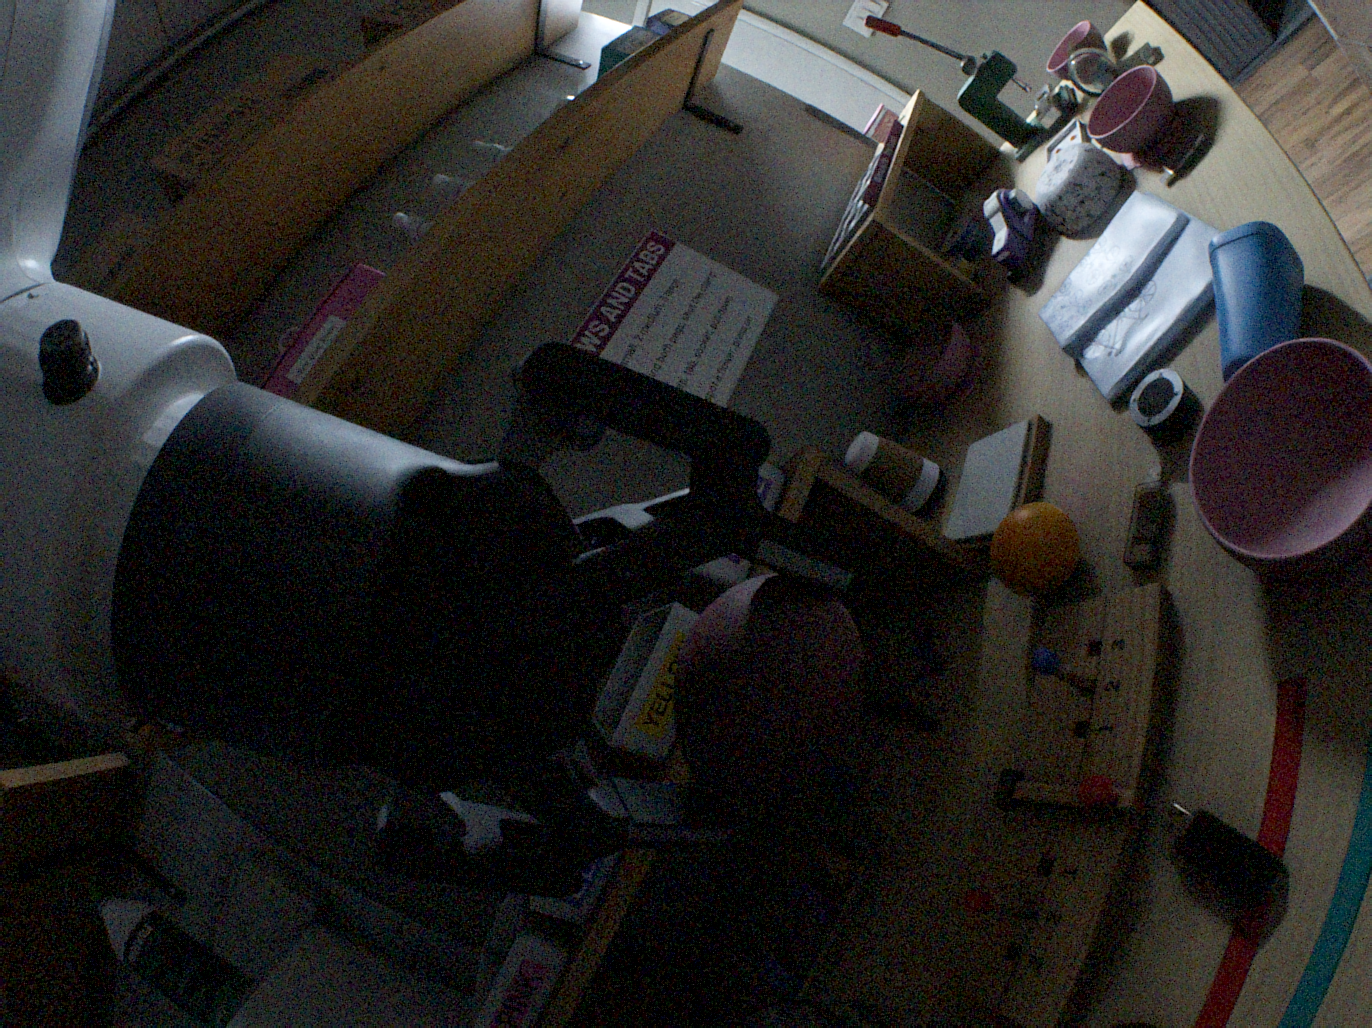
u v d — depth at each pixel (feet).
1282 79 1.816
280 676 0.228
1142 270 1.079
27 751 0.854
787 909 1.387
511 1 1.943
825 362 2.379
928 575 1.529
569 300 2.136
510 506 0.348
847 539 1.557
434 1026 0.972
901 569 1.577
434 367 1.765
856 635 0.499
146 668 0.195
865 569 1.698
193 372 0.258
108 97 1.579
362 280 1.359
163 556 0.194
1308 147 1.733
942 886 0.949
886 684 1.601
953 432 1.934
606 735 1.168
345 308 1.331
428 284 1.414
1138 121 1.035
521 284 2.101
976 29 4.031
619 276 2.201
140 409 0.205
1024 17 3.576
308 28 2.208
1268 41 1.794
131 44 1.514
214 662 0.211
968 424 1.847
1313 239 0.519
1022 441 1.372
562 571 0.352
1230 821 0.458
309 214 1.795
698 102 2.681
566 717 0.398
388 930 1.390
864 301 2.399
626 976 1.449
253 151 1.286
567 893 0.427
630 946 1.604
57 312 0.164
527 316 2.073
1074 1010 0.484
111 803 1.112
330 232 1.940
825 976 1.065
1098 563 1.003
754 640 0.464
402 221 1.597
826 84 5.659
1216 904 0.401
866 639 1.858
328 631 0.239
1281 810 0.381
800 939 1.225
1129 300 1.141
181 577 0.199
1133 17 1.284
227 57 2.006
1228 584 0.650
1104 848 0.610
